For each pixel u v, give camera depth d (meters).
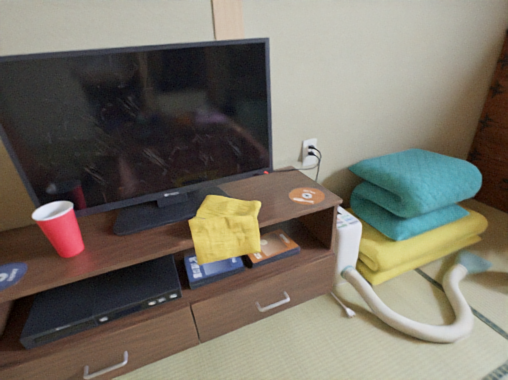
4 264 0.723
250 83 0.832
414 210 1.101
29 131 0.672
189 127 0.819
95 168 0.766
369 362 0.915
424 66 1.315
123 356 0.842
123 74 0.697
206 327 0.929
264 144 0.939
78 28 0.775
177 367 0.939
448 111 1.514
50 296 0.843
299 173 1.117
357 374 0.884
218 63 0.773
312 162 1.293
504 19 1.383
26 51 0.753
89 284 0.879
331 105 1.209
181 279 0.948
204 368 0.931
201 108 0.808
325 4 1.012
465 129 1.639
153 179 0.844
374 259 1.149
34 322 0.762
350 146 1.351
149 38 0.851
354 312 1.088
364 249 1.195
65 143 0.713
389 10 1.120
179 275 0.965
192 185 0.903
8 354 0.736
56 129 0.692
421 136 1.516
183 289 0.907
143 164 0.813
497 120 1.551
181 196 0.931
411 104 1.387
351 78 1.189
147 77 0.721
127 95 0.721
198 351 0.986
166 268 0.924
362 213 1.318
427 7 1.182
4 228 0.920
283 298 1.020
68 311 0.789
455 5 1.233
